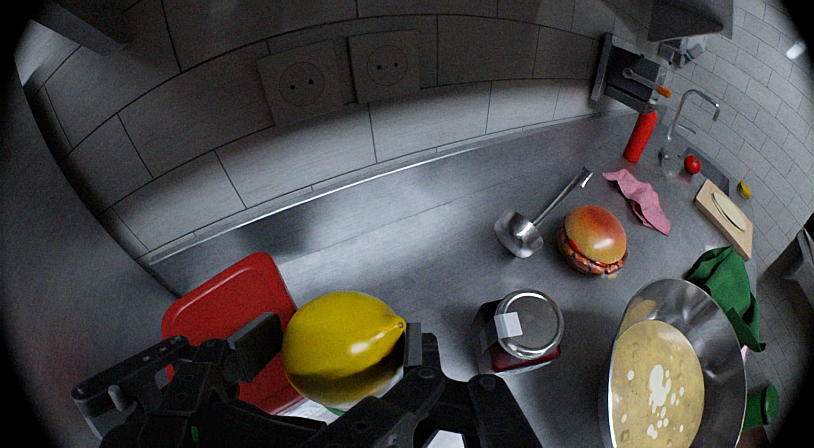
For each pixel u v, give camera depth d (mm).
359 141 316
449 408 58
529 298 197
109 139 135
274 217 295
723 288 181
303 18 186
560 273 317
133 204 194
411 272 337
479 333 224
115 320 135
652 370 154
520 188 456
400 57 252
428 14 234
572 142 501
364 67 243
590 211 305
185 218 253
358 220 368
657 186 454
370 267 345
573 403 190
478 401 53
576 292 292
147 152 177
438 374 67
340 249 370
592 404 182
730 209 334
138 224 211
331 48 213
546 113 439
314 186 329
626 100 381
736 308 148
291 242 335
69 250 90
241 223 278
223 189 262
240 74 193
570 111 470
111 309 135
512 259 342
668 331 180
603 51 361
